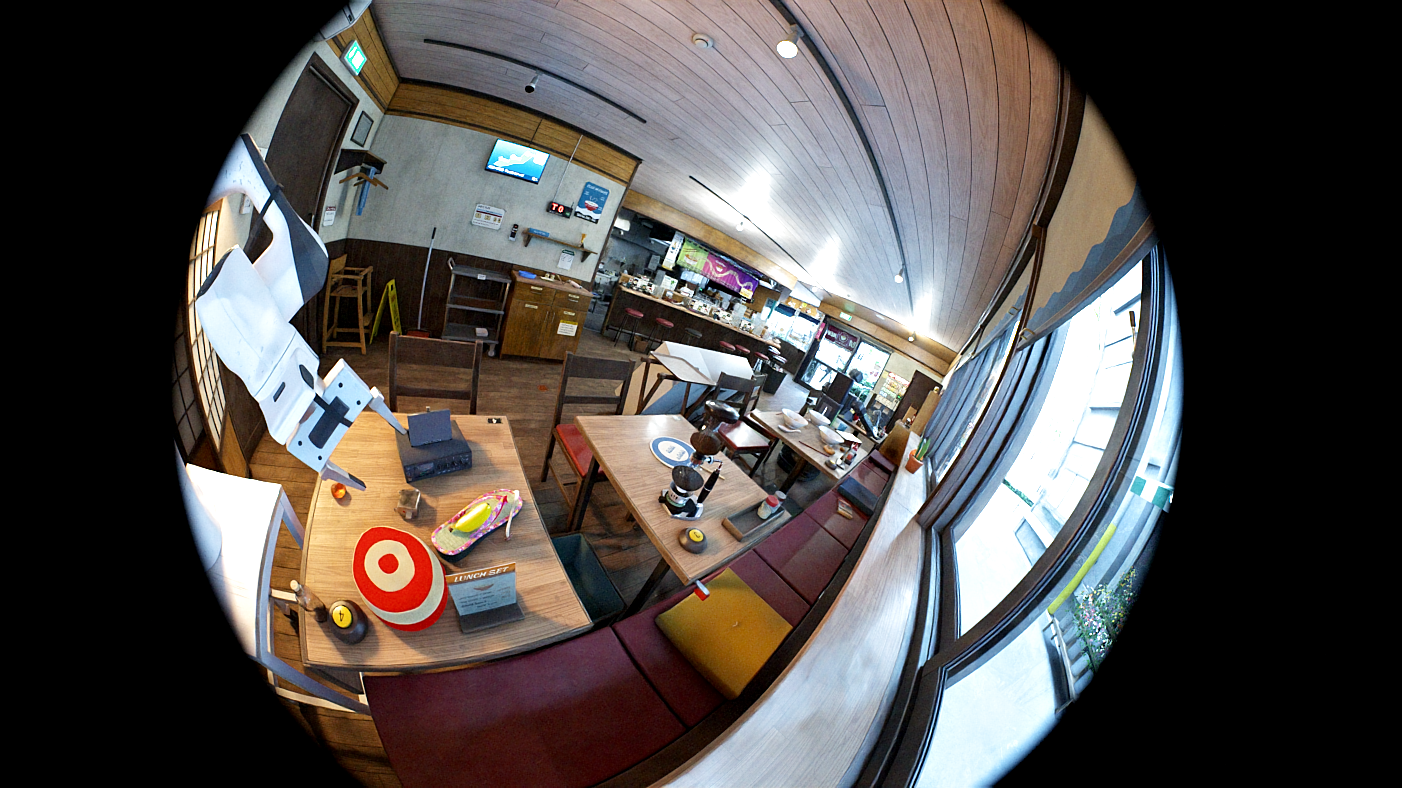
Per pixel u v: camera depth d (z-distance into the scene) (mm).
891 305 3940
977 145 512
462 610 299
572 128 2121
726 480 1033
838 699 203
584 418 1045
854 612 359
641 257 9002
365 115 660
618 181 2758
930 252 1713
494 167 1863
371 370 1504
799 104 1000
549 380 2673
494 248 2391
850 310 6472
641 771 263
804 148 1412
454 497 510
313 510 244
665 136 1961
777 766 120
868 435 2528
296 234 98
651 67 1035
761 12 462
